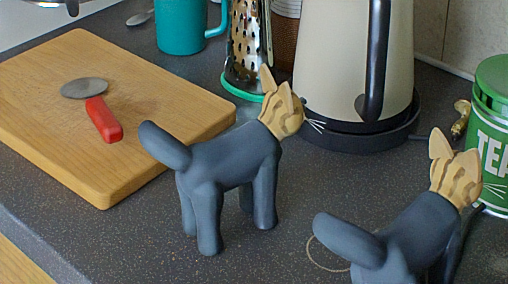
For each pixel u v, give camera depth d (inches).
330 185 34.03
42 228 31.60
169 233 31.38
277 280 29.20
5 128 36.27
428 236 25.69
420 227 25.73
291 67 41.98
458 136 36.60
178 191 30.54
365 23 33.95
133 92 39.01
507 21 39.35
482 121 31.34
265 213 31.15
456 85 41.24
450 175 26.65
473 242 30.99
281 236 31.25
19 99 38.42
